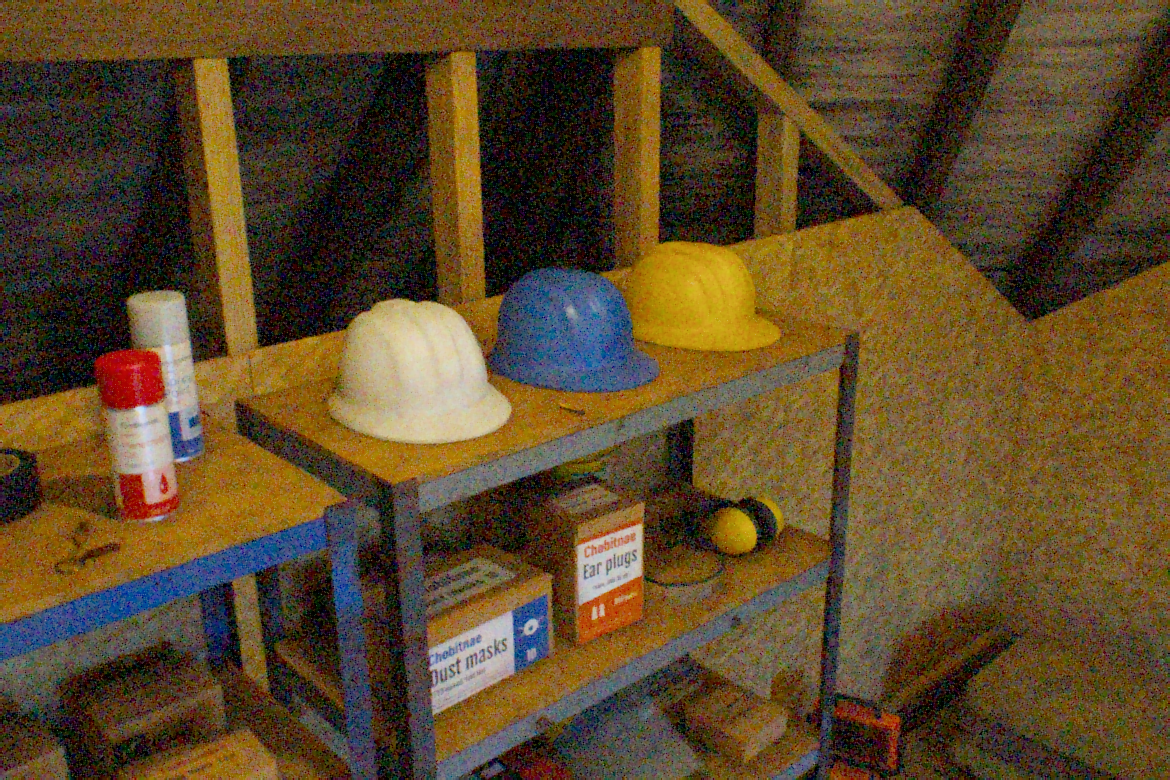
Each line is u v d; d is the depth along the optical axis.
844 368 1.909
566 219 2.915
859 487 2.752
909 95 2.472
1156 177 2.732
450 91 1.732
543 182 2.514
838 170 2.438
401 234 2.746
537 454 1.452
